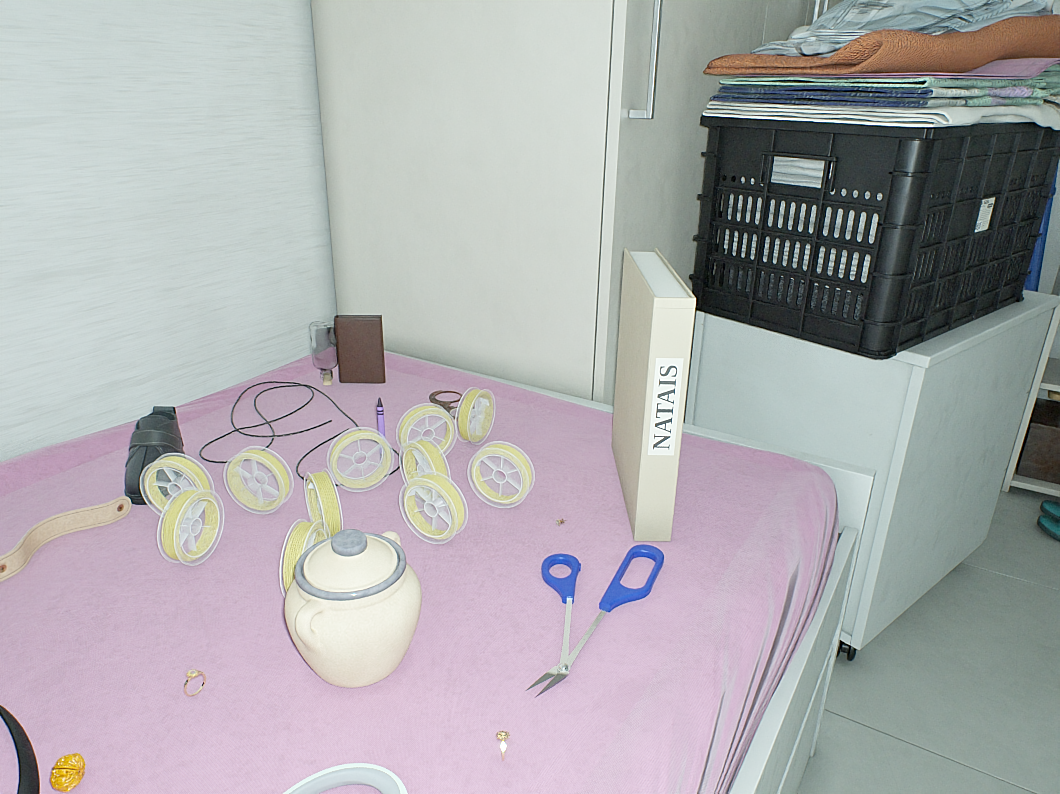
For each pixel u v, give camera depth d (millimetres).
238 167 1212
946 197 1061
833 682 1326
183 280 1172
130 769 544
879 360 1160
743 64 1137
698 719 591
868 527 1242
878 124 984
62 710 593
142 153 1075
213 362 1252
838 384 1221
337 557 598
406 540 816
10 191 944
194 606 710
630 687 623
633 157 1113
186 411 1099
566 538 824
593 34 1029
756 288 1204
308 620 563
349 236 1384
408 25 1176
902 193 999
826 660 1052
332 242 1411
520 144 1140
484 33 1113
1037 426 1903
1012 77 1053
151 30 1049
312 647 578
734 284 1234
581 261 1150
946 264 1133
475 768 548
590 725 586
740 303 1234
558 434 1066
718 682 628
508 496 889
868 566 1252
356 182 1333
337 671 595
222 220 1208
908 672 1352
